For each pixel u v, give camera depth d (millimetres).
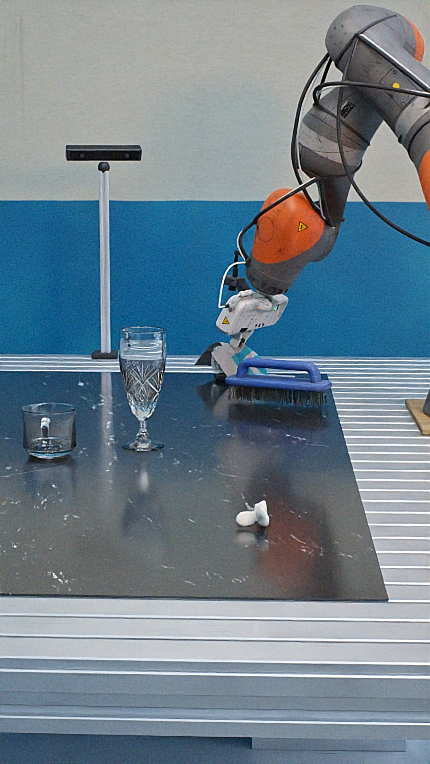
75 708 1290
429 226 3248
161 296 3308
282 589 1454
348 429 2302
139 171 3256
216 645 1296
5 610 1392
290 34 3183
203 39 3194
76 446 2151
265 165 3240
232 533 1666
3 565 1535
